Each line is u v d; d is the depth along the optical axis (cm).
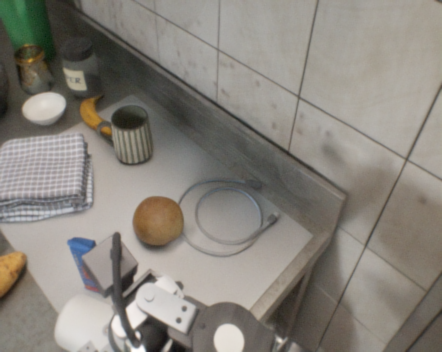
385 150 58.4
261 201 76.7
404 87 51.7
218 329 33.2
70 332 52.3
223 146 84.8
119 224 72.1
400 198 60.4
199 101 83.5
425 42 47.2
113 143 81.3
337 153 65.5
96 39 105.7
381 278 71.6
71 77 93.1
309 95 64.1
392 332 76.3
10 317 60.2
